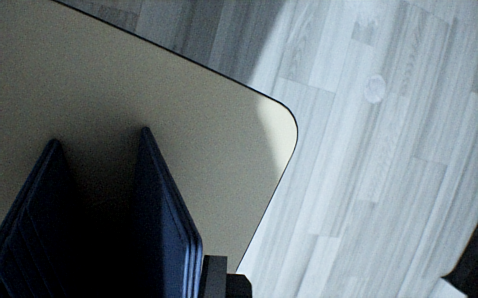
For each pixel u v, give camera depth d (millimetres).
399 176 1263
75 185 215
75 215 191
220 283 94
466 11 1185
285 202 1135
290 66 1026
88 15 194
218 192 246
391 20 1093
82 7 817
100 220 225
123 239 233
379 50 1106
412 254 1397
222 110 233
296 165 1114
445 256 1479
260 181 254
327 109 1099
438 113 1252
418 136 1246
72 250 161
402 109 1192
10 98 190
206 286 92
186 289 96
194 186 240
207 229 251
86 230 209
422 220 1364
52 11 186
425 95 1211
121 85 209
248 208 256
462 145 1337
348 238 1258
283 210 1140
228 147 240
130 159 222
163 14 883
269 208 1122
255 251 1147
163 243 125
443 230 1426
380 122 1175
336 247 1251
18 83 189
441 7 1144
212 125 233
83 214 216
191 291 96
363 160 1191
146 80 213
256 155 248
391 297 1427
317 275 1257
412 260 1407
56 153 188
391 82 1150
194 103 226
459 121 1299
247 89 234
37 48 188
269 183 257
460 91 1264
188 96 223
